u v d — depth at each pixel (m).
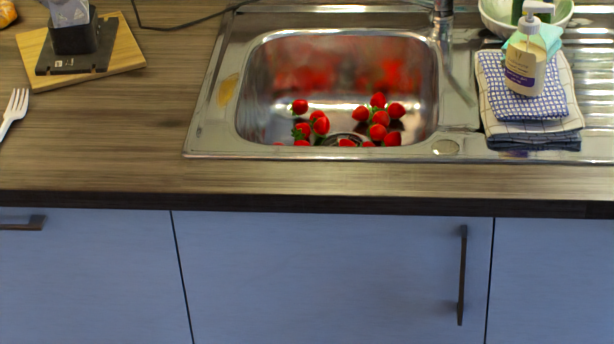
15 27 1.997
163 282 1.732
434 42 1.898
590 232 1.581
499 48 1.857
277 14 1.991
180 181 1.597
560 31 1.742
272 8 2.002
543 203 1.525
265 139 1.928
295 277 1.697
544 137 1.633
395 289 1.693
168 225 1.651
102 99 1.786
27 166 1.647
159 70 1.850
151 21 1.988
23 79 1.849
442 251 1.633
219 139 1.683
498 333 1.735
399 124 1.953
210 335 1.803
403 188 1.557
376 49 1.946
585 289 1.655
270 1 2.026
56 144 1.689
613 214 1.526
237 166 1.619
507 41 1.722
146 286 1.742
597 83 1.761
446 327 1.737
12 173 1.634
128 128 1.715
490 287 1.671
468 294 1.685
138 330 1.811
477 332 1.738
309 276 1.693
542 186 1.544
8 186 1.609
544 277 1.647
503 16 1.927
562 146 1.623
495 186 1.550
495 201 1.531
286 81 1.995
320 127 1.904
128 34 1.932
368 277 1.682
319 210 1.573
